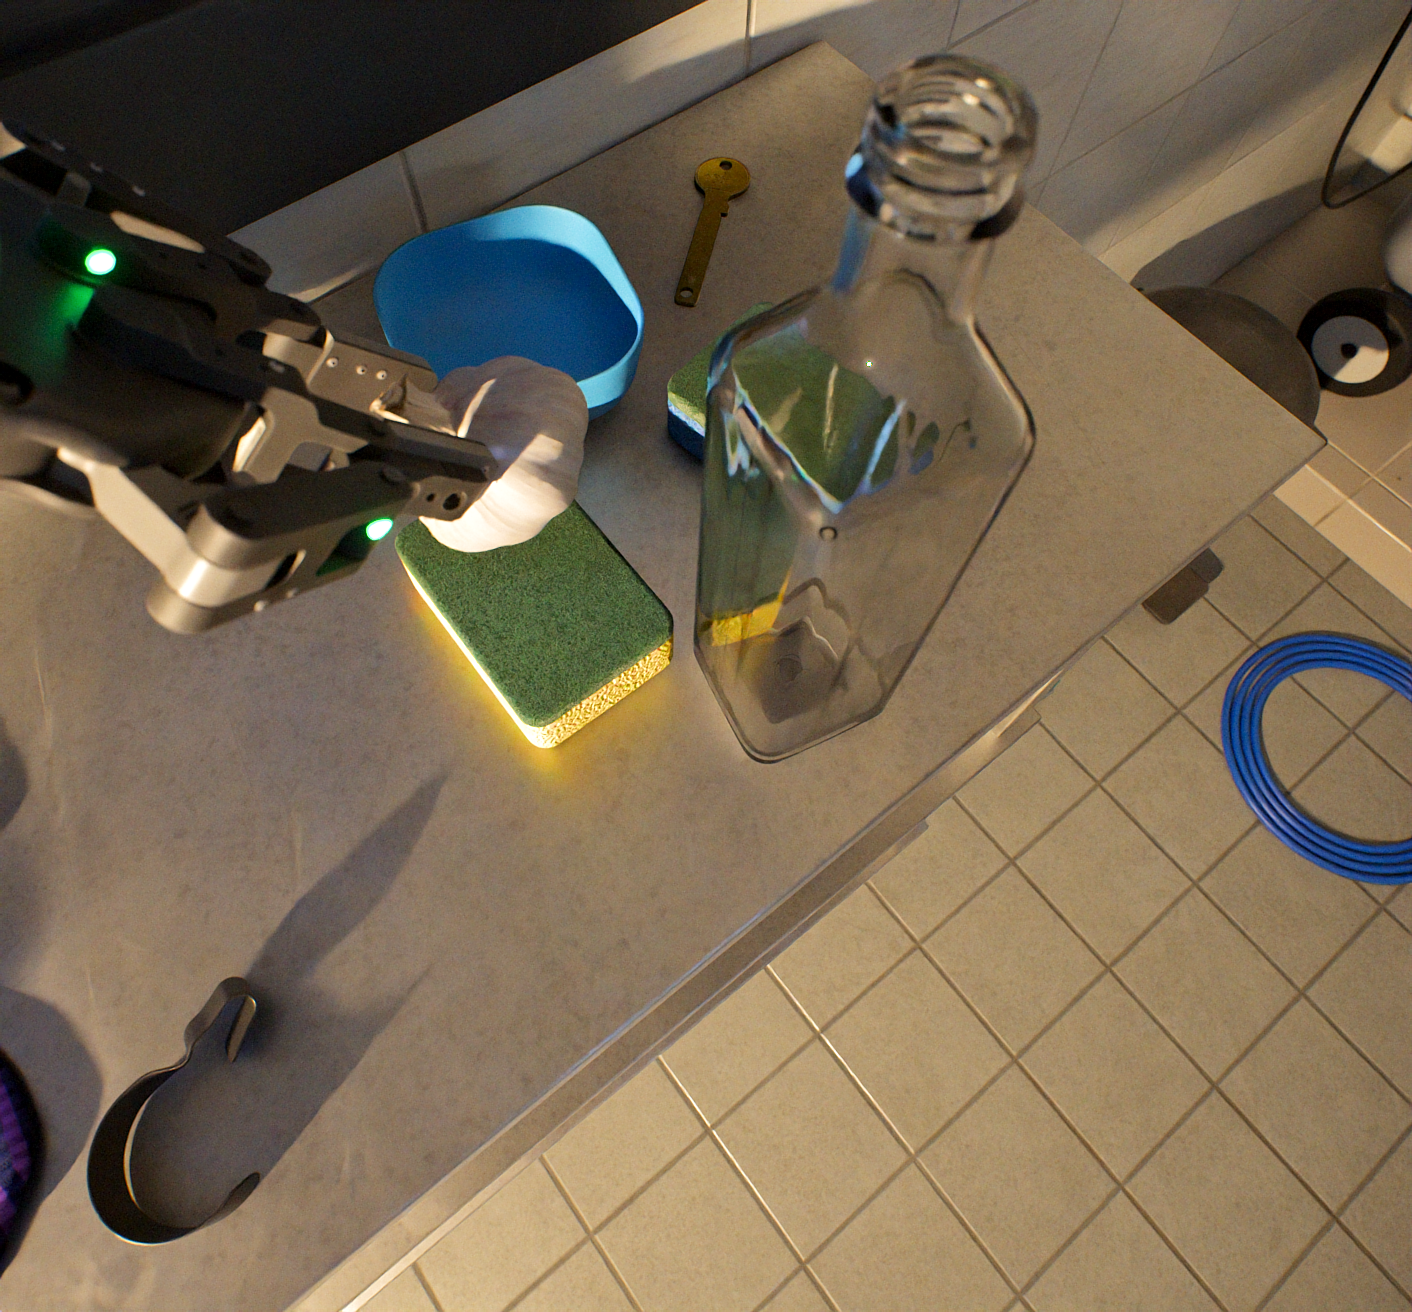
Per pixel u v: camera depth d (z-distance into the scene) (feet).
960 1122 3.542
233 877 1.111
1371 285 4.928
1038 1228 3.407
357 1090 1.021
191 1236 0.965
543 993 1.065
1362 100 3.273
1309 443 1.389
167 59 1.095
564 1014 1.056
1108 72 2.563
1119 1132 3.537
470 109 1.392
